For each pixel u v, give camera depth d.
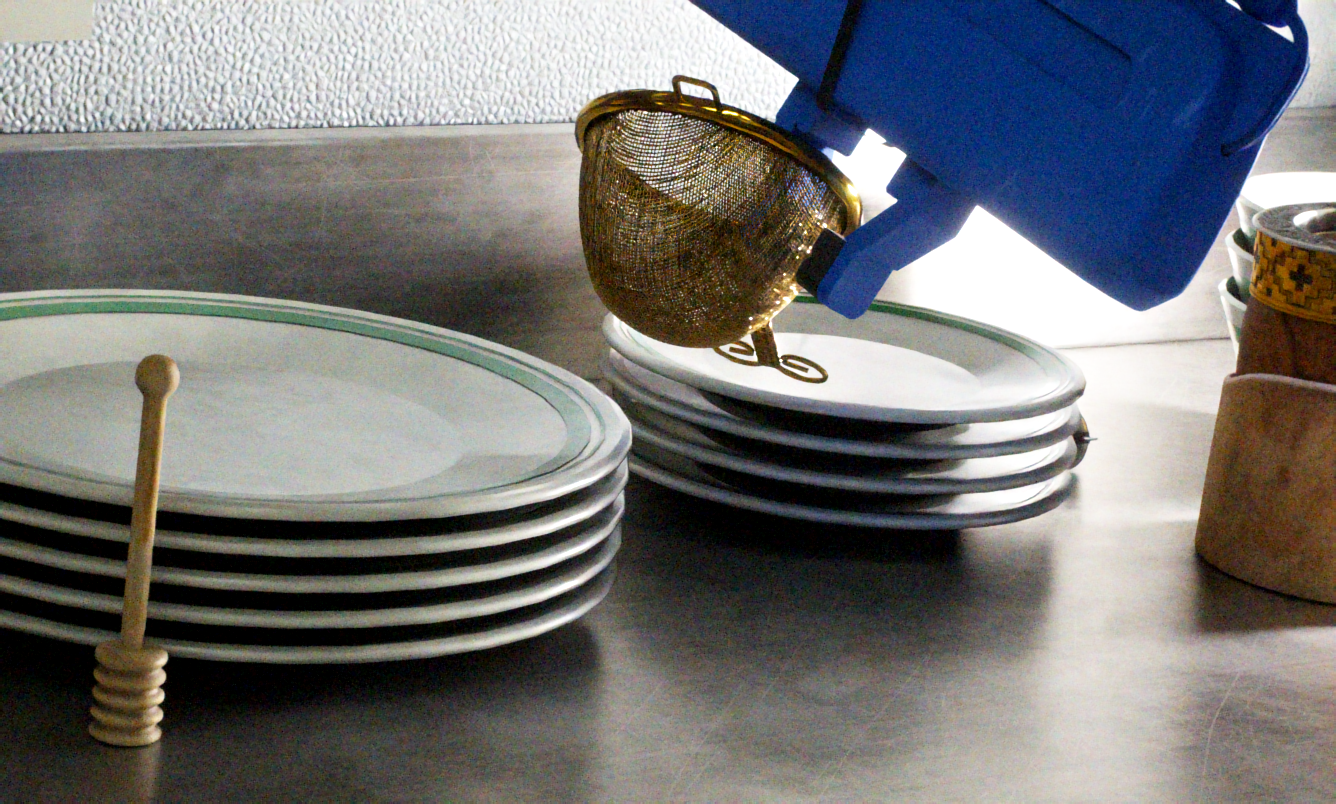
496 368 1.306
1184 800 1.150
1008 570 1.359
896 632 1.276
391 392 1.294
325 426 1.246
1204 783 1.167
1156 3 1.021
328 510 1.118
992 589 1.335
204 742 1.106
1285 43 1.010
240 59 1.448
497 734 1.139
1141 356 1.696
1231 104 1.012
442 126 1.494
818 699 1.202
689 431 1.402
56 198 1.389
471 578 1.148
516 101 1.524
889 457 1.336
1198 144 1.007
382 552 1.127
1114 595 1.344
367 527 1.174
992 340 1.461
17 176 1.378
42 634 1.125
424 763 1.109
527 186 1.505
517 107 1.525
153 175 1.409
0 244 1.381
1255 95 1.011
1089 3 1.033
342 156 1.453
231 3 1.439
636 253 1.070
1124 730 1.206
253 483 1.176
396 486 1.188
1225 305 1.527
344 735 1.124
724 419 1.346
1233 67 1.011
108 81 1.418
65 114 1.412
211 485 1.169
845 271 1.070
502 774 1.108
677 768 1.128
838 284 1.071
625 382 1.380
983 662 1.256
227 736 1.113
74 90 1.411
